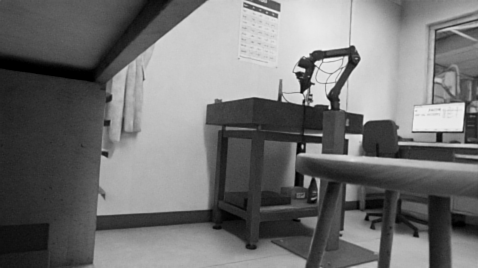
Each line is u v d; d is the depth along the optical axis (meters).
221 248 1.877
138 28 0.529
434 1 3.459
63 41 0.740
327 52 1.991
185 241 1.960
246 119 1.872
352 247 2.014
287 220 2.699
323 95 3.112
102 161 2.065
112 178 2.098
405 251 2.035
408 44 3.685
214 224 2.413
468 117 2.745
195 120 2.407
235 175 2.593
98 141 1.046
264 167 2.744
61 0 0.507
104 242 1.834
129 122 2.024
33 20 0.609
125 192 2.142
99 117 1.047
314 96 3.048
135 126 2.098
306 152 2.998
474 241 2.384
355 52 1.962
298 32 2.939
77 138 1.013
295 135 2.075
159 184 2.264
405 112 3.660
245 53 2.634
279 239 2.092
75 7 0.533
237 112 1.967
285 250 1.915
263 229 2.362
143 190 2.205
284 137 2.027
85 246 1.027
